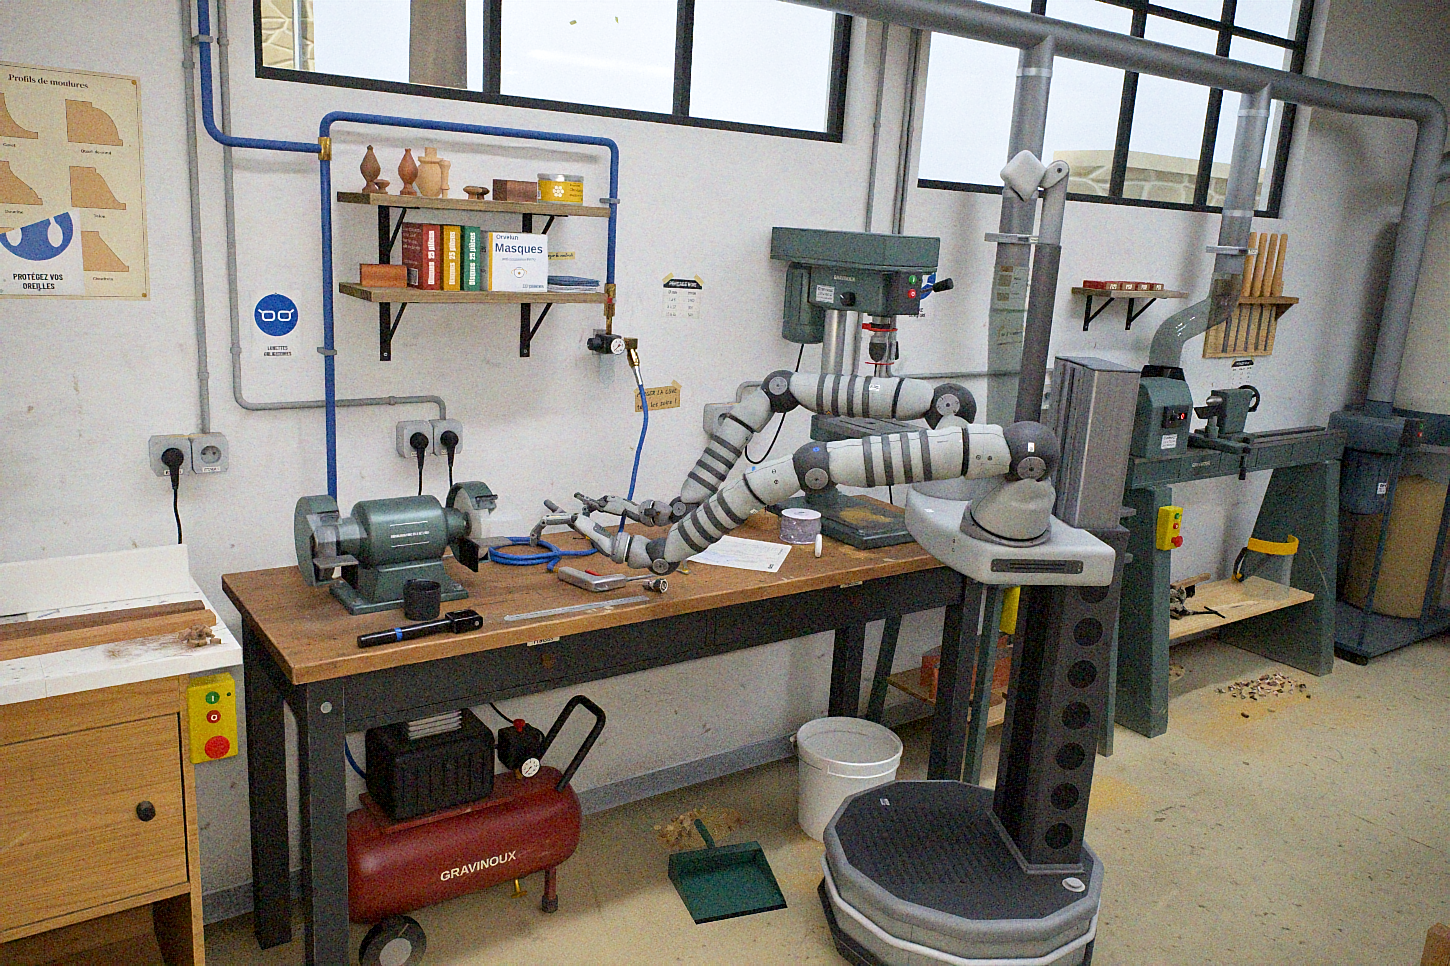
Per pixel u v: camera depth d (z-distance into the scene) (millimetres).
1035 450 2073
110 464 2240
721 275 2981
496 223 2591
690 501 2662
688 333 2962
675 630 2420
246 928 2552
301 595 2246
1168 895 2895
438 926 2599
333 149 2350
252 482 2406
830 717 3214
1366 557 5011
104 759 1823
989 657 3214
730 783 3332
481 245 2429
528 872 2614
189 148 2182
